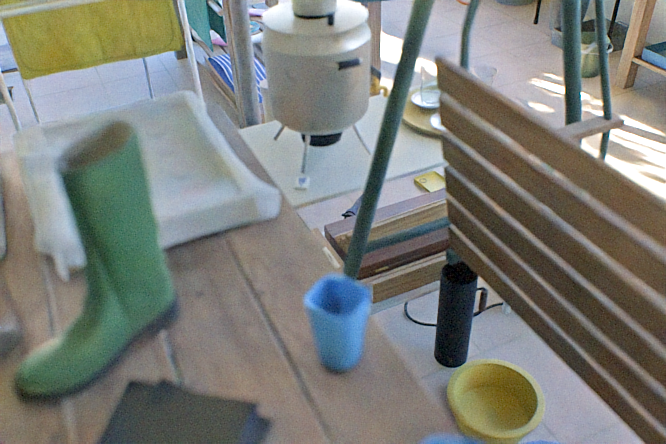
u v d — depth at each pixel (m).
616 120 1.383
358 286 0.742
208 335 0.819
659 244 0.764
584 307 0.978
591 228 0.877
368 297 0.721
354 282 0.743
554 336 1.108
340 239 1.693
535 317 1.144
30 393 0.732
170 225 0.942
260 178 1.106
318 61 1.226
